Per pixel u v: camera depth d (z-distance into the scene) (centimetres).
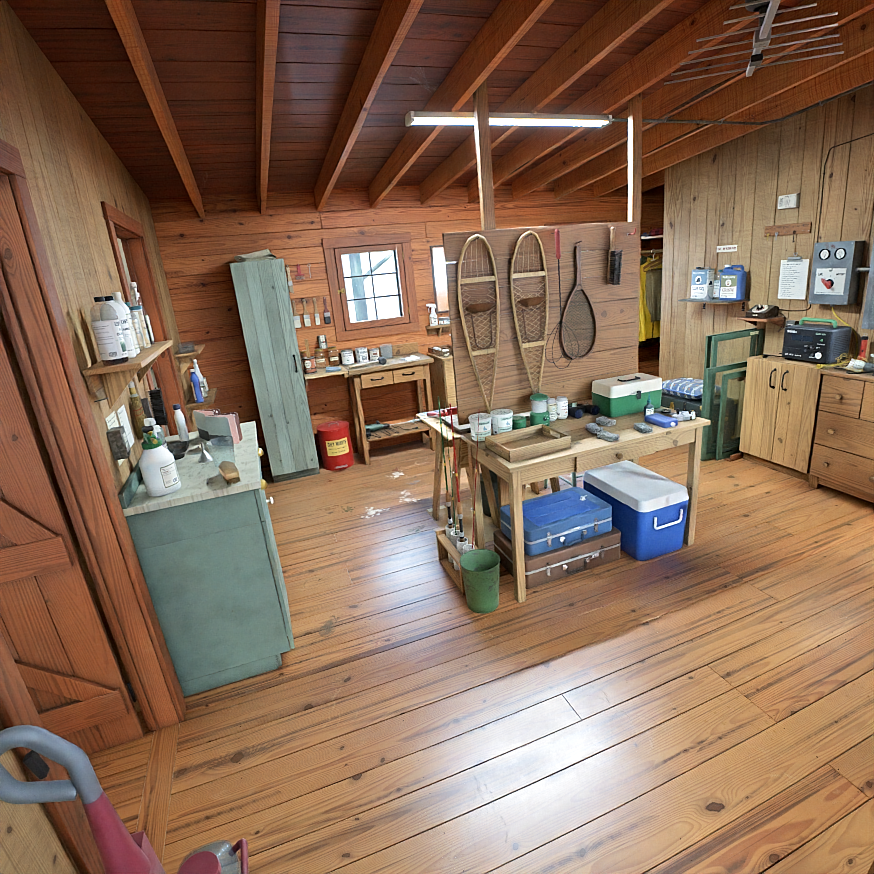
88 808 76.1
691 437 269.6
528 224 498.0
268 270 389.1
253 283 387.7
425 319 486.3
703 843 141.9
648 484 287.4
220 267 413.1
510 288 267.9
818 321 337.6
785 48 228.5
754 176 378.0
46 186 168.6
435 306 478.2
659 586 257.9
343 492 407.5
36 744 70.9
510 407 289.1
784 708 181.9
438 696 203.9
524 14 184.5
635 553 281.1
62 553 165.1
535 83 263.1
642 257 530.0
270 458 427.1
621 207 529.6
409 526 343.7
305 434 432.4
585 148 374.5
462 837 150.6
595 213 520.7
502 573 282.0
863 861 131.8
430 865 143.8
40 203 160.5
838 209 327.6
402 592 273.4
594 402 298.3
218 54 207.7
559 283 271.8
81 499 167.2
